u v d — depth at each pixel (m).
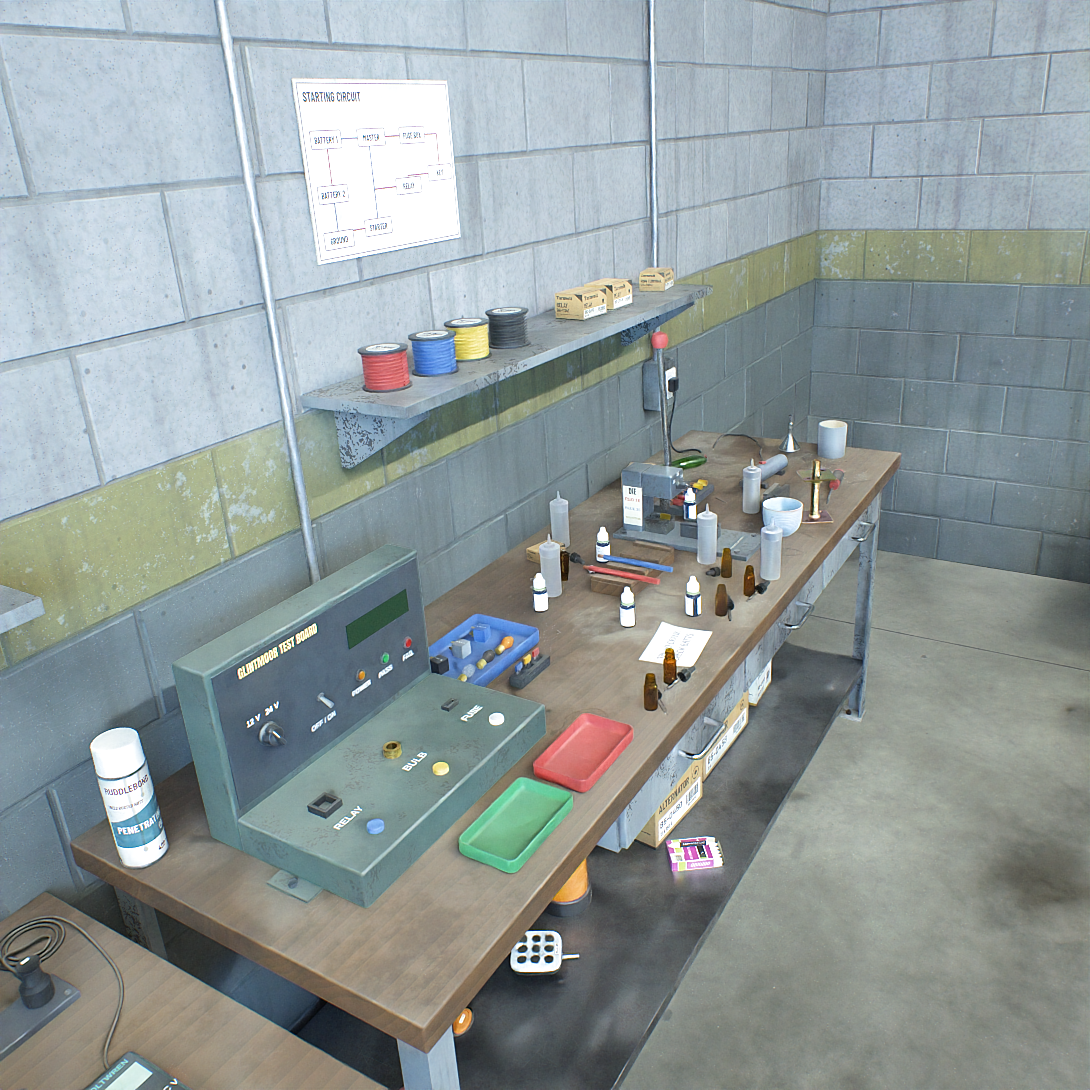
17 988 1.270
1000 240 3.719
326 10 1.641
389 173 1.819
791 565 2.215
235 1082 1.124
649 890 2.262
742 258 3.409
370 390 1.700
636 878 2.301
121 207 1.376
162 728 1.580
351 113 1.714
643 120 2.635
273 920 1.288
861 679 3.140
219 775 1.371
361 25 1.710
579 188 2.409
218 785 1.382
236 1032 1.187
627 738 1.593
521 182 2.196
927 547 4.297
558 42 2.233
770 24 3.286
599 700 1.738
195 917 1.324
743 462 2.899
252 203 1.523
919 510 4.257
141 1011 1.225
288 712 1.447
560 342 2.012
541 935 2.089
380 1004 1.153
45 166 1.276
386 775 1.469
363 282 1.819
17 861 1.397
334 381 1.790
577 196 2.407
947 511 4.194
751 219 3.417
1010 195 3.649
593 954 2.096
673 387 2.868
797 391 4.179
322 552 1.839
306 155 1.642
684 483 2.326
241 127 1.482
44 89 1.259
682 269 2.995
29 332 1.291
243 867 1.386
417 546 2.081
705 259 3.131
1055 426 3.851
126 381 1.425
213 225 1.511
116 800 1.349
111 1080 1.089
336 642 1.514
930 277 3.897
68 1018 1.221
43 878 1.437
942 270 3.865
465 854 1.376
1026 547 4.074
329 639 1.499
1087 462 3.836
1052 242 3.632
